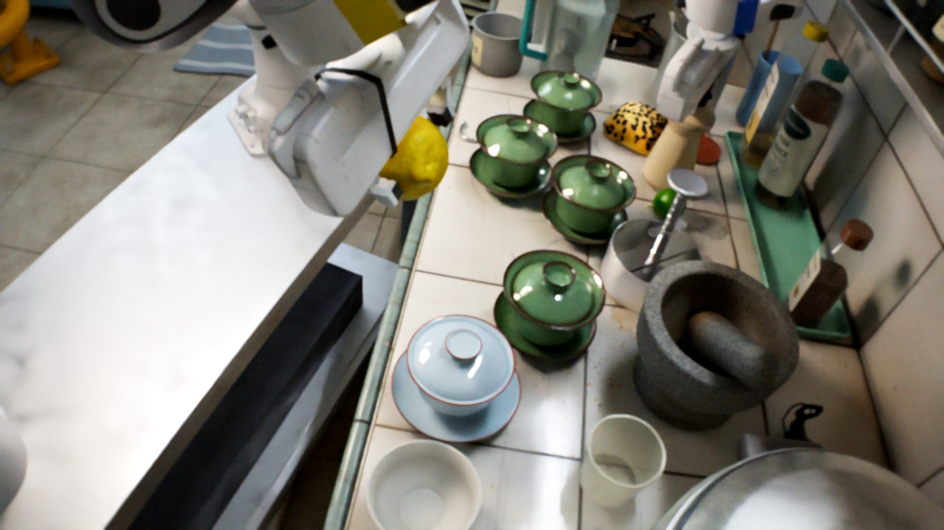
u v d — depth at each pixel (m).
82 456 0.720
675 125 0.821
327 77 0.466
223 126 1.191
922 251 0.649
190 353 0.846
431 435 0.583
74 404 0.765
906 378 0.639
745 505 0.360
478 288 0.734
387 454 0.535
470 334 0.583
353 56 0.465
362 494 0.552
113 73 2.343
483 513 0.555
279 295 0.935
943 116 0.495
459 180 0.860
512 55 1.021
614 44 1.293
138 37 0.355
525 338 0.669
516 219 0.821
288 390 1.275
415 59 0.488
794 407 0.671
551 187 0.874
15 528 0.645
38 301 0.864
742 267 0.814
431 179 0.524
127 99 2.236
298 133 0.426
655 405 0.638
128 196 1.034
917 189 0.674
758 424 0.652
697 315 0.635
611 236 0.802
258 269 0.964
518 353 0.680
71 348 0.821
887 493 0.370
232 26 2.652
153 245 0.968
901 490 0.376
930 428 0.583
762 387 0.504
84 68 2.349
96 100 2.213
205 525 1.093
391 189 0.517
